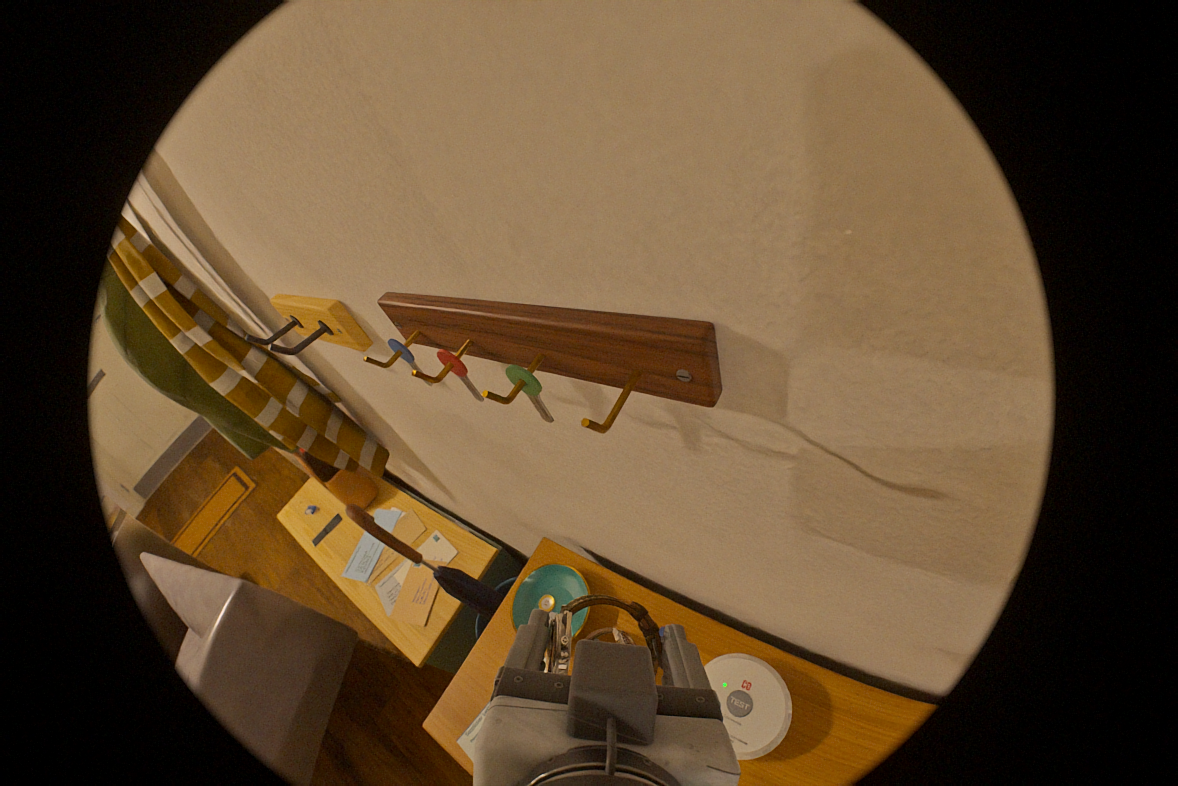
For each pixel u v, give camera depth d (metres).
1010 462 0.138
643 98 0.122
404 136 0.186
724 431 0.228
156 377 0.757
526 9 0.117
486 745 0.134
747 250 0.142
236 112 0.242
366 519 0.700
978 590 0.204
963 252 0.103
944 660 0.292
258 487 2.381
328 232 0.302
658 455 0.289
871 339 0.140
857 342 0.144
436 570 0.810
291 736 0.885
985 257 0.099
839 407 0.171
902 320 0.129
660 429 0.262
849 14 0.078
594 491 0.417
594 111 0.133
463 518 1.223
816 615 0.358
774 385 0.183
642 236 0.162
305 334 0.516
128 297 0.714
